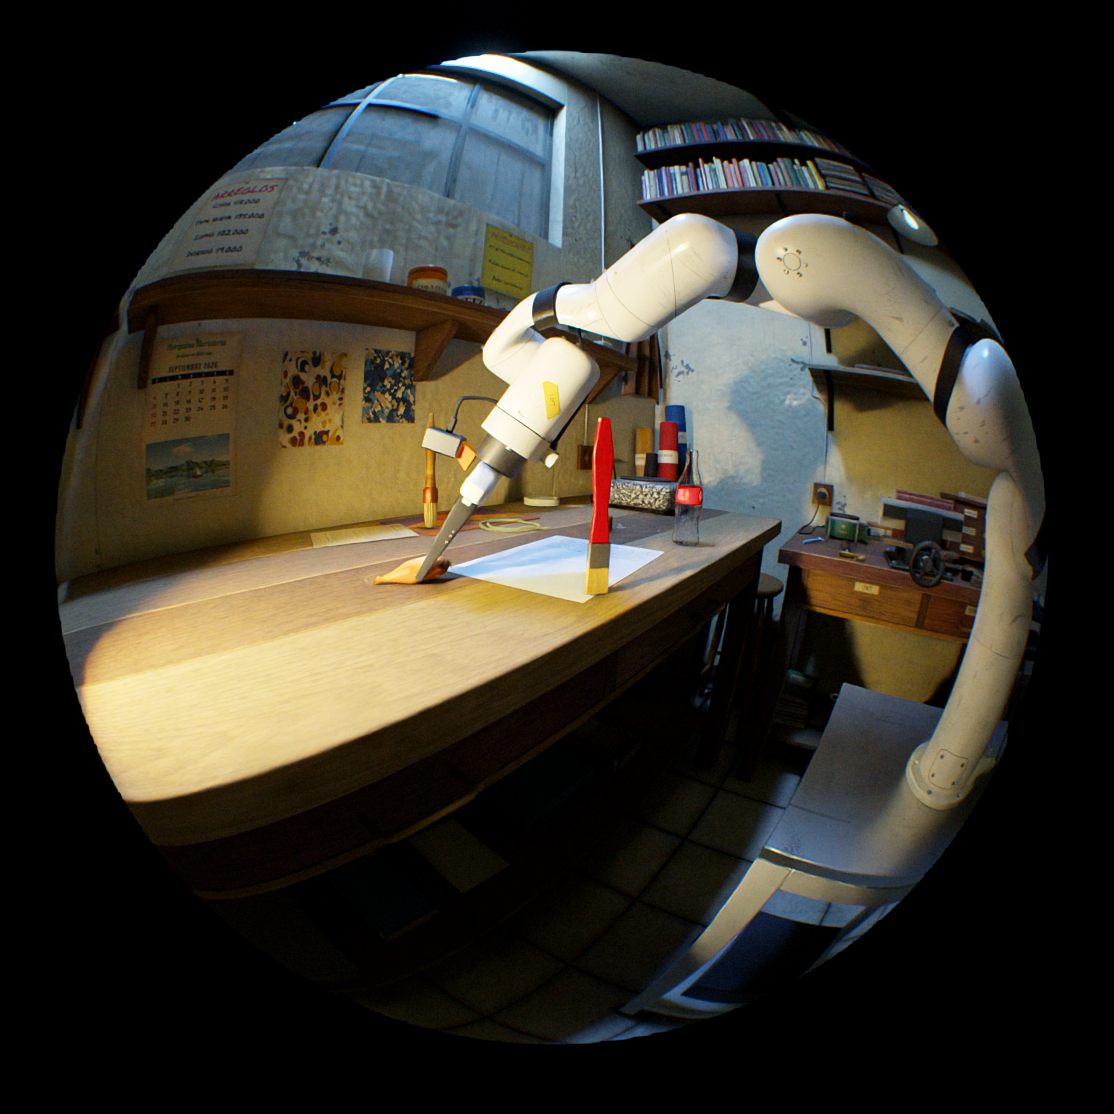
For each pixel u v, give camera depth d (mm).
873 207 796
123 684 184
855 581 986
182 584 428
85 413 302
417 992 448
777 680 1171
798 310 261
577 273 1330
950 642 1125
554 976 569
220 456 631
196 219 345
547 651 355
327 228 654
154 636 277
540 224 1235
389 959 442
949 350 161
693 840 1025
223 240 461
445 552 667
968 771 173
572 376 427
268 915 406
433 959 472
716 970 360
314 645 327
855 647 1447
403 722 248
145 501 507
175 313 414
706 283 319
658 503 1134
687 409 1805
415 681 291
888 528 1244
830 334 1310
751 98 719
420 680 293
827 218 183
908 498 910
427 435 452
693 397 1775
